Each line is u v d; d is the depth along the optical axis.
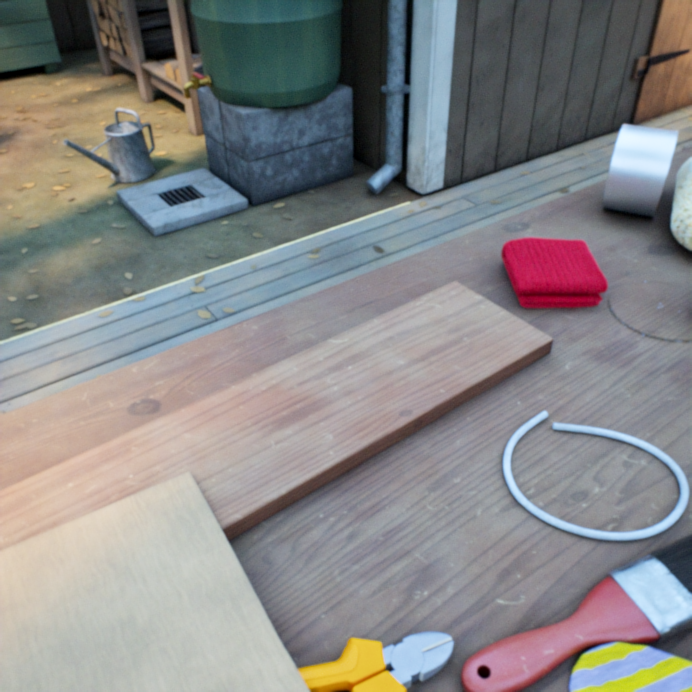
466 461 0.564
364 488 0.543
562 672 0.422
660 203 0.942
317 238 2.483
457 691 0.414
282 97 2.485
